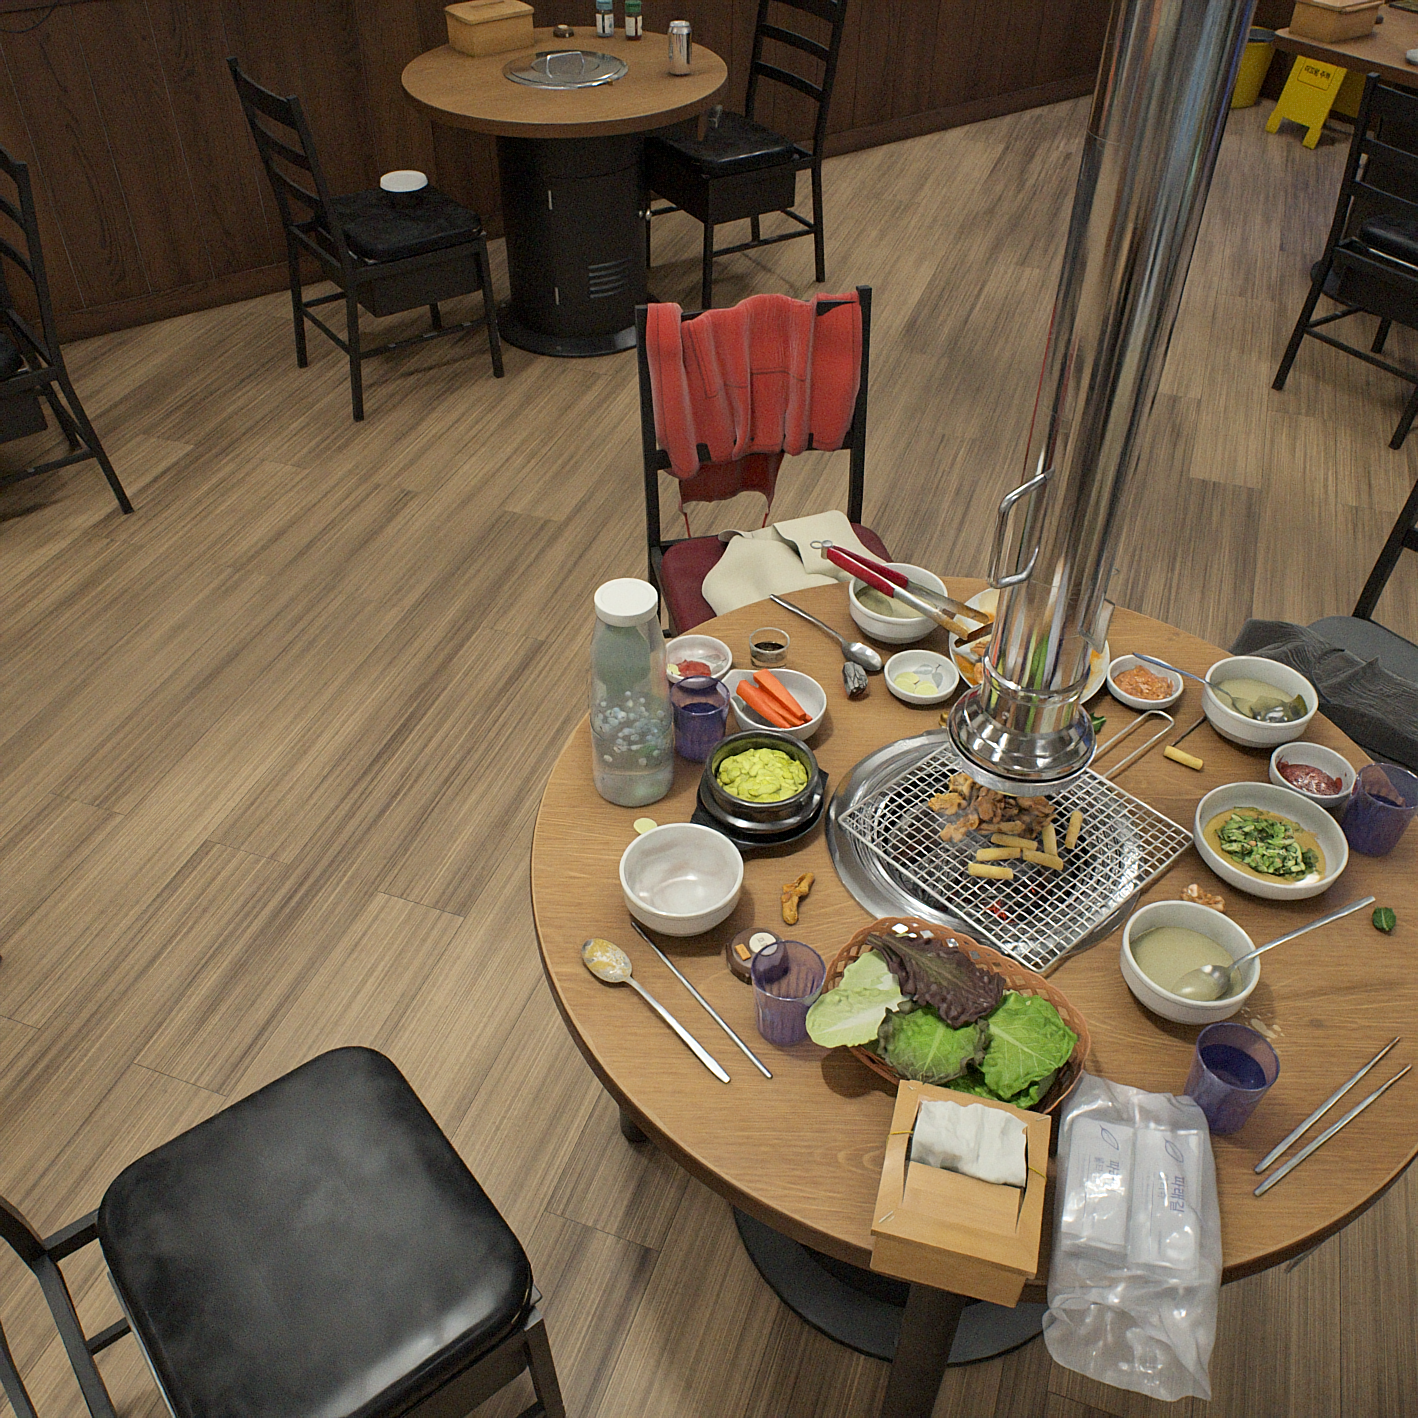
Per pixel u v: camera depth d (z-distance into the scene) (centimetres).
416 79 356.6
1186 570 309.3
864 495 333.9
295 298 373.1
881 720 159.9
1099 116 94.5
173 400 371.0
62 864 239.1
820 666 167.7
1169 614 296.4
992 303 420.2
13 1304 178.9
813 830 146.1
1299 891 135.2
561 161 359.1
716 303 419.9
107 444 352.5
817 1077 122.3
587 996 129.2
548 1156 195.6
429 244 345.9
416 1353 129.5
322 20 388.6
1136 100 91.5
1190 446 352.6
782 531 216.3
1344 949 133.7
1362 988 130.0
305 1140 147.0
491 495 333.6
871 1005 122.9
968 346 397.2
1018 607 121.5
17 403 298.9
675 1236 186.3
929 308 417.3
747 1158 116.1
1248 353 394.0
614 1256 184.1
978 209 481.0
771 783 144.0
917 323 409.1
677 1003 128.6
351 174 418.5
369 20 396.0
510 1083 204.9
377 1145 146.4
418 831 245.5
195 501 331.3
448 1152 146.2
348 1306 133.1
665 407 227.5
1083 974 131.3
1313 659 209.9
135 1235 138.6
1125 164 94.2
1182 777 152.5
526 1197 190.7
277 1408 125.6
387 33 401.0
